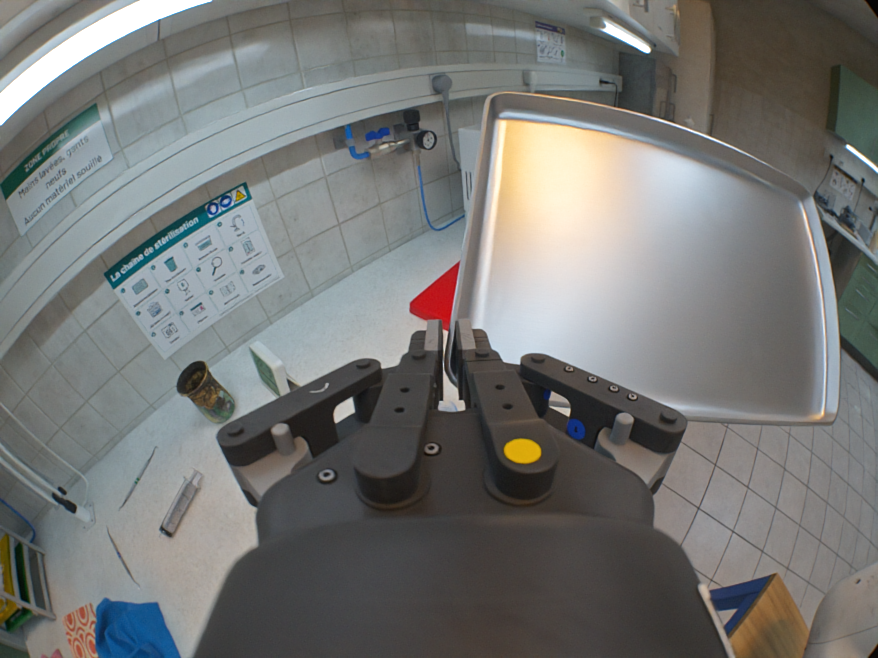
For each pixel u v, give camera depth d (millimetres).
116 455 418
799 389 113
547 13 597
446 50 568
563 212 164
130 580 247
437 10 486
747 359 128
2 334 167
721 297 138
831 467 697
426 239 797
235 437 71
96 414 388
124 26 86
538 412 107
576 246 160
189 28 236
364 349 559
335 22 388
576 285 156
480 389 82
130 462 409
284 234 568
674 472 1077
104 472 386
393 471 53
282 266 598
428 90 555
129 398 443
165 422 476
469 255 158
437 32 524
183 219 411
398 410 77
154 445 439
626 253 154
